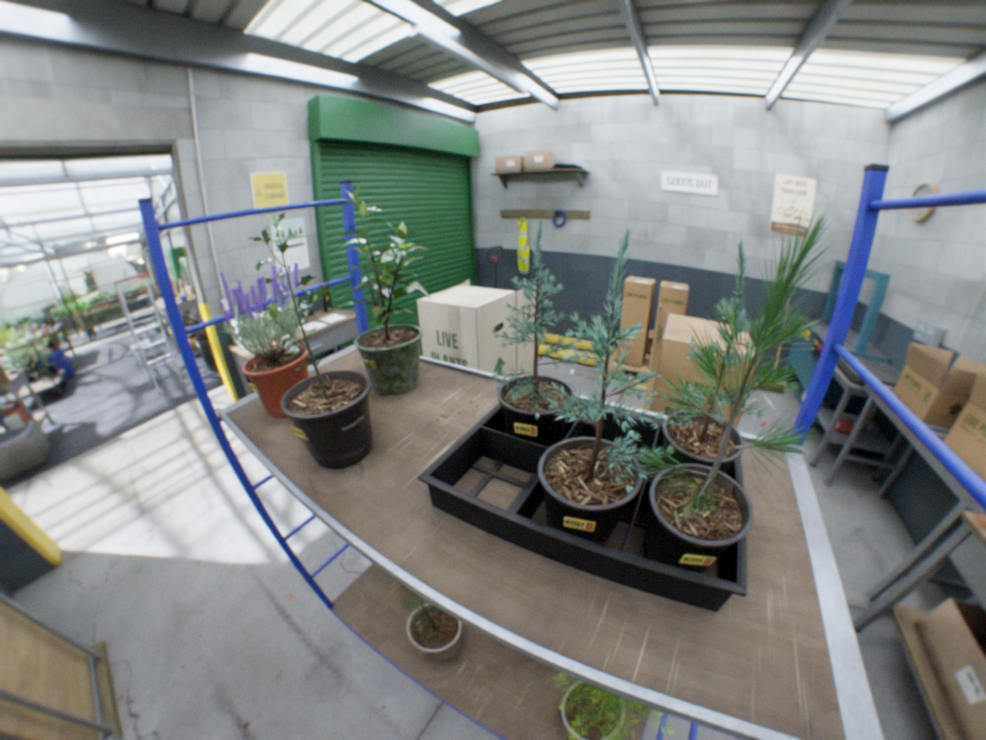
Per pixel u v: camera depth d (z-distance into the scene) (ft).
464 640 3.342
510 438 1.750
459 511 1.460
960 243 3.674
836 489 5.423
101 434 7.265
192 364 1.979
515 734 2.310
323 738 2.395
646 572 1.038
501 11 5.207
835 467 5.414
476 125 12.459
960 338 3.646
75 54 2.524
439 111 10.507
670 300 9.338
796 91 6.351
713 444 1.412
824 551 1.047
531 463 1.746
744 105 7.530
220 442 2.259
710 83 7.550
